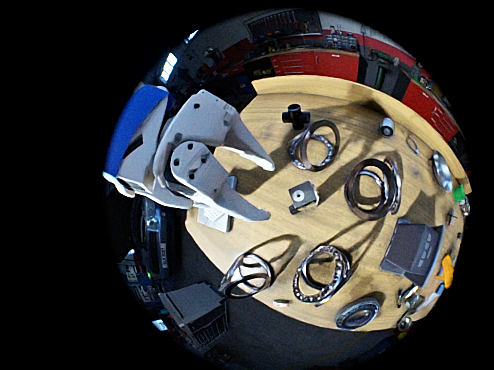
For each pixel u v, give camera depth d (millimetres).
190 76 1340
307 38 525
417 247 80
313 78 235
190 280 1244
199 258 1270
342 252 186
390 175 112
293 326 749
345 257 182
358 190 209
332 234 204
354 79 803
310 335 643
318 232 212
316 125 156
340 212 210
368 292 146
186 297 552
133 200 789
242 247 242
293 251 215
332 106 273
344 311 134
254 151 88
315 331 659
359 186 210
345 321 118
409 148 184
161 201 97
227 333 798
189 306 454
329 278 183
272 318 836
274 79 283
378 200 193
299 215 228
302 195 132
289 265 209
